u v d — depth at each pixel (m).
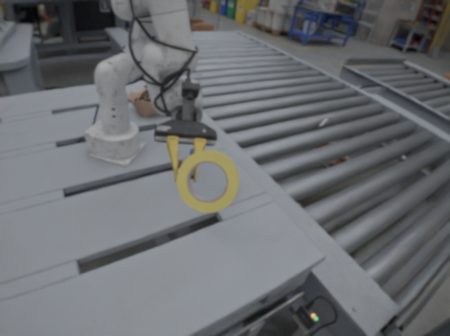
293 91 1.965
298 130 1.537
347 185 2.094
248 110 1.633
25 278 0.473
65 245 0.545
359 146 1.453
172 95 0.611
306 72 2.352
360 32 8.285
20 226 0.561
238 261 0.574
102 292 0.481
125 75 0.677
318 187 1.127
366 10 7.897
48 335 0.403
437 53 8.138
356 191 1.101
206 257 0.572
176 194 0.709
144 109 0.974
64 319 0.430
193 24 4.807
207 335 0.560
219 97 1.671
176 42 0.542
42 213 0.600
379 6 7.507
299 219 0.914
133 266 0.533
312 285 0.845
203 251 0.583
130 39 0.487
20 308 0.427
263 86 1.970
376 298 0.705
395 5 7.269
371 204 1.948
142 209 0.654
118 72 0.655
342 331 0.764
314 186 1.115
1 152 0.745
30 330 0.402
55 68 3.243
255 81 2.078
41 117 0.920
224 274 0.546
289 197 0.996
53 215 0.601
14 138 0.806
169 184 0.736
